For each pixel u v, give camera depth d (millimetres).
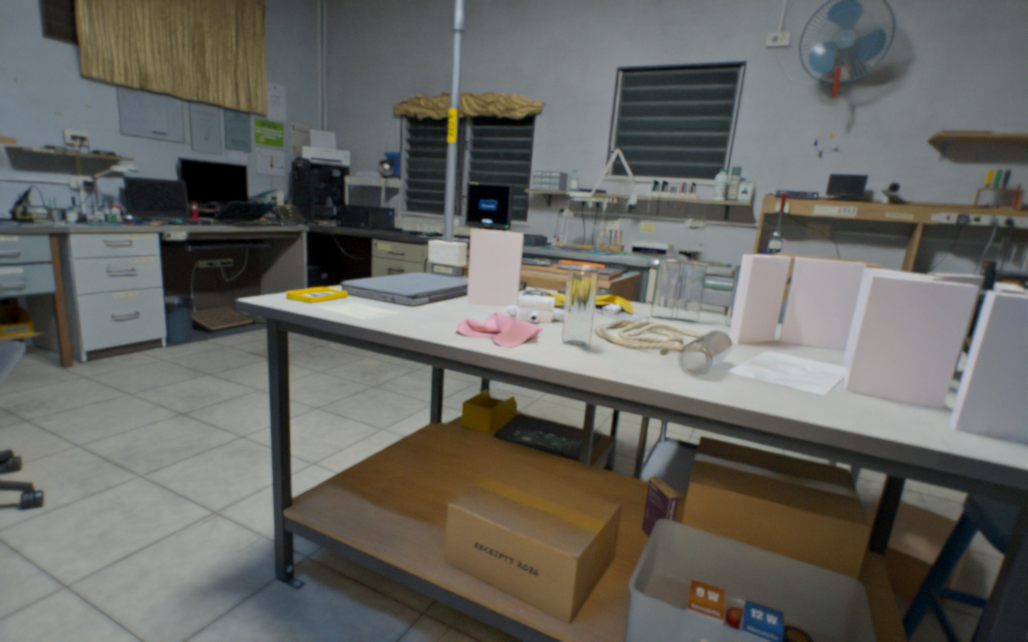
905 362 825
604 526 1125
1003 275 2353
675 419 845
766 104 3185
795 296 1174
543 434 2025
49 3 3011
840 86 3006
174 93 3584
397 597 1382
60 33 3074
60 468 1866
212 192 3875
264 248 4303
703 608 962
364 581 1430
